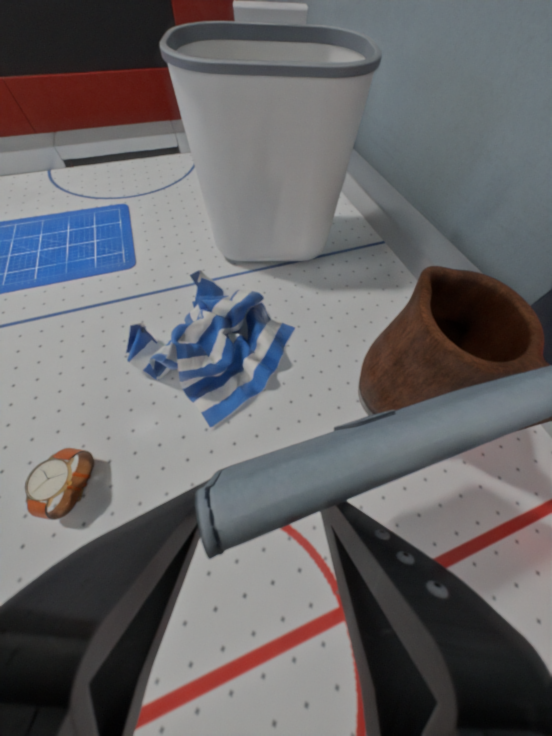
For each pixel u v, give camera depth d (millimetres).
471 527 297
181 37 322
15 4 925
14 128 1154
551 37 330
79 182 618
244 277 481
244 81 273
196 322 336
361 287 478
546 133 358
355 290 474
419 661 53
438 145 501
